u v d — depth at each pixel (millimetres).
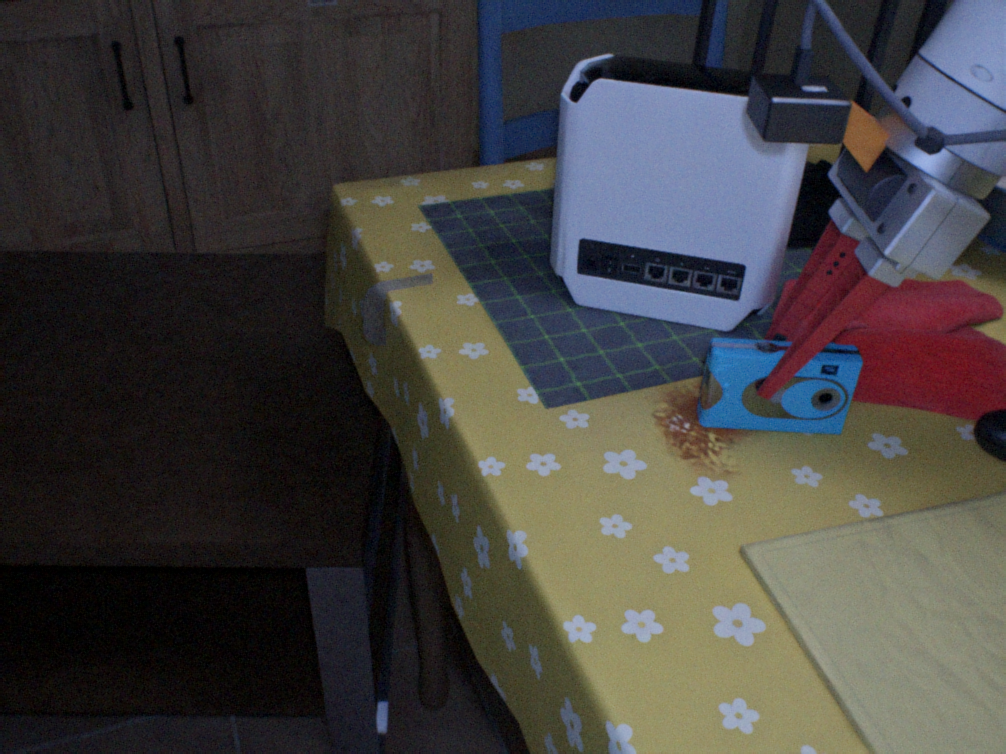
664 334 687
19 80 1791
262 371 1158
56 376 1136
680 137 619
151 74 1871
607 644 457
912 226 465
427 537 1068
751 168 617
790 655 455
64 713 1251
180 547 923
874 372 635
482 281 743
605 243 681
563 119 645
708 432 596
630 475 560
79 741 1218
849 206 545
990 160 461
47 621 1177
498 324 691
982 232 828
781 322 574
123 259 1380
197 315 1260
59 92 1829
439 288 733
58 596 1211
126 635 1164
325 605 978
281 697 1099
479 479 561
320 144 2082
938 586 488
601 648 455
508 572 528
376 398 814
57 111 1847
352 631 1003
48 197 1933
